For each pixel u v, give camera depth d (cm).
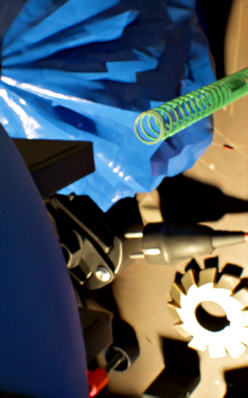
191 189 53.0
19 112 38.2
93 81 38.1
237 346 54.2
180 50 41.4
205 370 58.2
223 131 49.9
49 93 37.5
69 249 52.9
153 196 55.0
